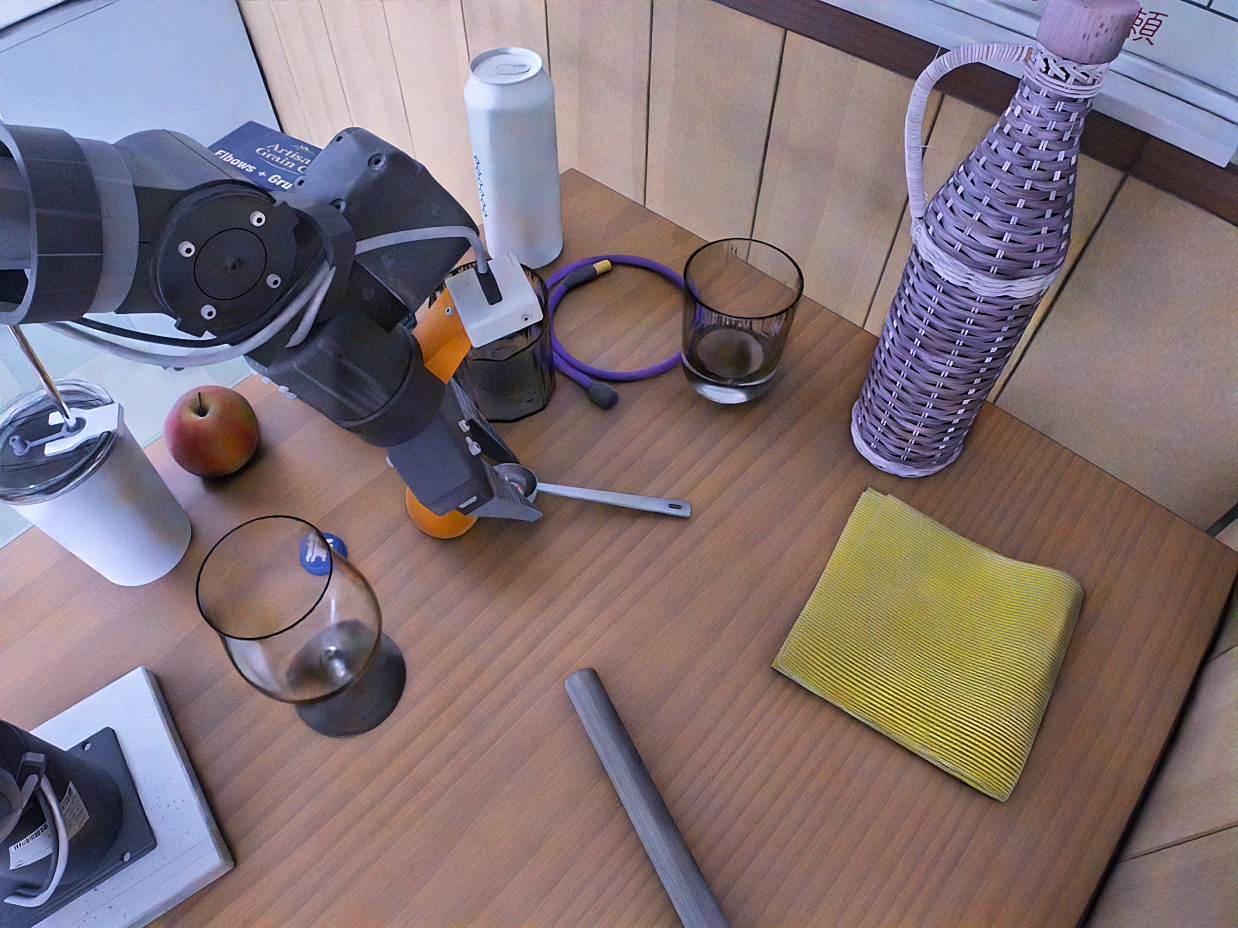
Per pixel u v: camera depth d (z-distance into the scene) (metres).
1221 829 0.328
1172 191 0.488
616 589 0.490
